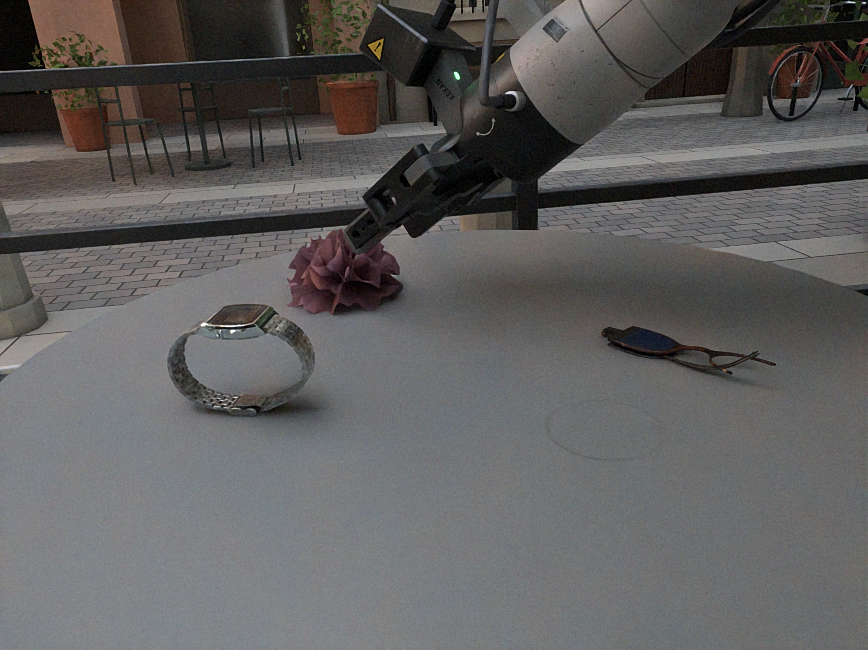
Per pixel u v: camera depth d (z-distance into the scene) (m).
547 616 0.241
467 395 0.392
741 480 0.306
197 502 0.312
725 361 0.415
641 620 0.237
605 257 0.617
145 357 0.466
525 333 0.469
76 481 0.334
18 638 0.246
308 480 0.323
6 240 1.140
